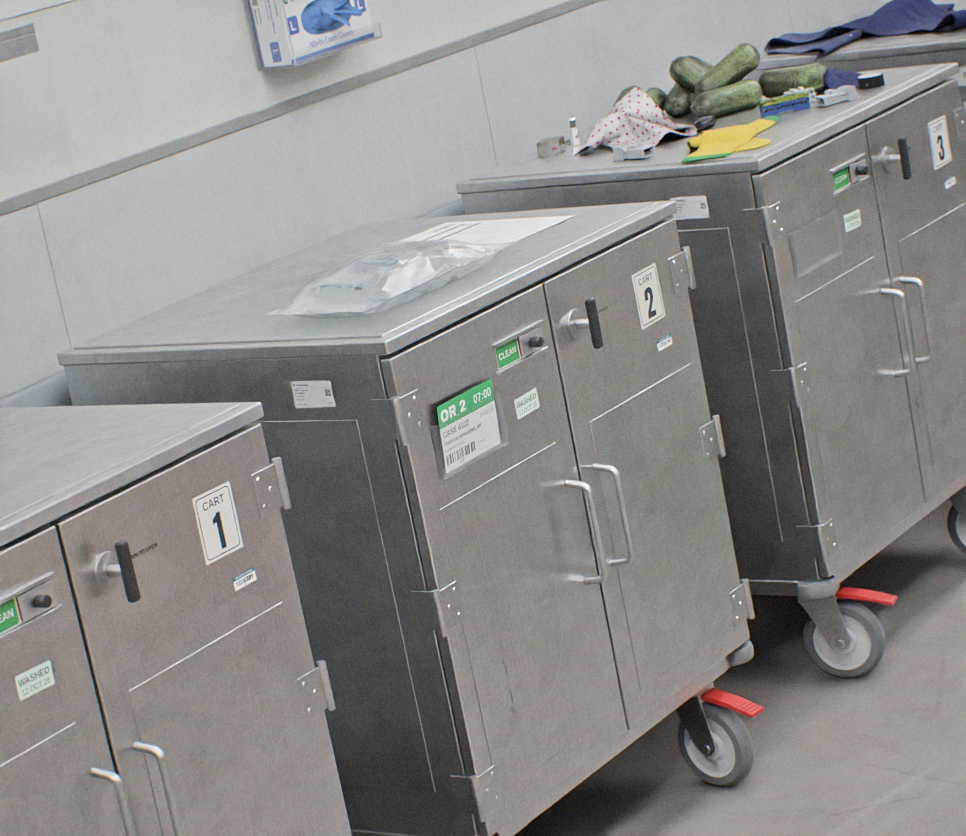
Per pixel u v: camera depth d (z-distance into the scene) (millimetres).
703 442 4508
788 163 4753
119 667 3385
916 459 5133
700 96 5163
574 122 5157
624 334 4323
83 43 4346
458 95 5156
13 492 3364
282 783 3633
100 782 3356
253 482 3591
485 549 4011
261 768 3599
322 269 4433
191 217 4546
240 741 3565
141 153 4447
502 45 5274
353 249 4557
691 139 4842
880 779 4533
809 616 5000
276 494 3628
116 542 3337
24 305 4233
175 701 3465
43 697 3279
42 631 3279
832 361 4870
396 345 3841
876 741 4695
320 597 4051
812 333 4812
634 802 4641
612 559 4287
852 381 4929
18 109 4229
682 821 4524
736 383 4834
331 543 4004
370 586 3987
